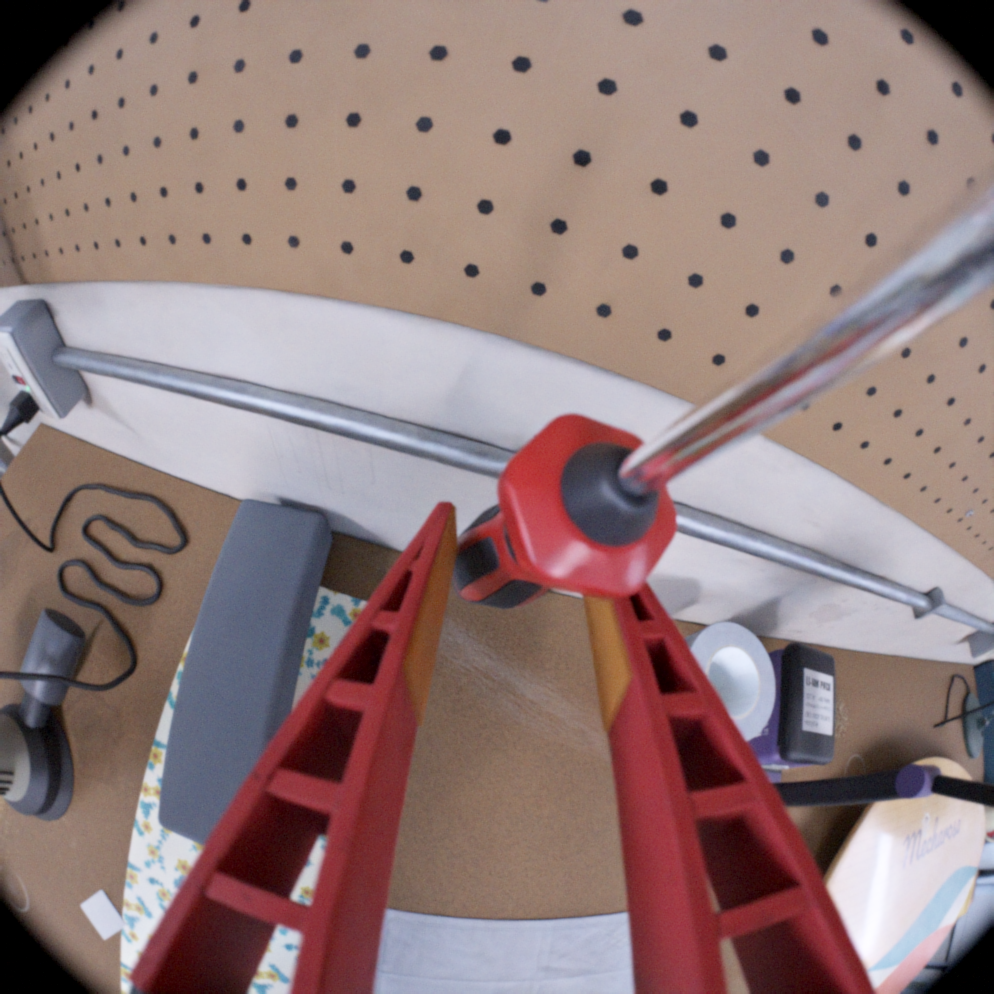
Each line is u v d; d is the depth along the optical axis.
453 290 0.136
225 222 0.111
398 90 0.074
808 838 0.275
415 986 0.156
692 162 0.081
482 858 0.243
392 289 0.138
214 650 0.239
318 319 0.180
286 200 0.106
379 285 0.137
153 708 0.232
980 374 0.088
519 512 0.059
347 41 0.057
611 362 0.150
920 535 0.217
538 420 0.217
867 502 0.207
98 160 0.068
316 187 0.103
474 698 0.320
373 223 0.115
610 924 0.216
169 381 0.202
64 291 0.151
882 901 0.167
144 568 0.288
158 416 0.270
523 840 0.258
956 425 0.114
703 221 0.096
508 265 0.124
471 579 0.106
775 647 0.414
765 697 0.233
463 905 0.215
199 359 0.210
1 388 0.268
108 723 0.205
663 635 0.063
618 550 0.058
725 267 0.107
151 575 0.288
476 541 0.099
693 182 0.087
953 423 0.114
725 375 0.142
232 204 0.105
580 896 0.232
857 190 0.066
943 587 0.268
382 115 0.081
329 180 0.101
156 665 0.253
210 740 0.203
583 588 0.059
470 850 0.245
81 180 0.073
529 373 0.192
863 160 0.057
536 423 0.219
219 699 0.222
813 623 0.379
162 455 0.326
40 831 0.102
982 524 0.154
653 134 0.077
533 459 0.061
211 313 0.178
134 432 0.300
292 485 0.322
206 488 0.365
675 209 0.096
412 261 0.127
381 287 0.138
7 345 0.134
